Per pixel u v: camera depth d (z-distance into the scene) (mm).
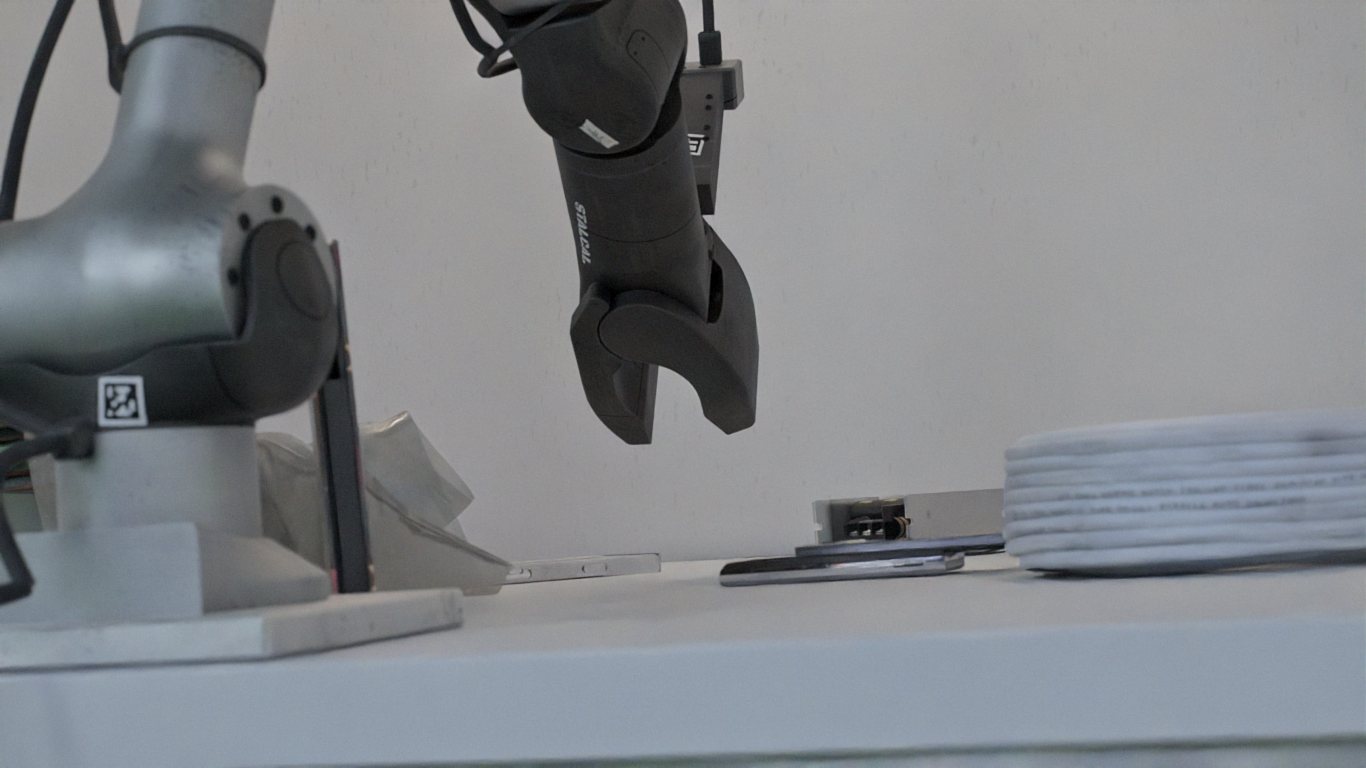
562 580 1328
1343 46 1495
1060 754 599
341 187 1711
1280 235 1499
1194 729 579
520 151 1680
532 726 633
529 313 1672
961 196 1568
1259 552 825
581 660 630
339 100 1715
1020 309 1560
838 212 1593
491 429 1678
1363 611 575
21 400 760
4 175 840
